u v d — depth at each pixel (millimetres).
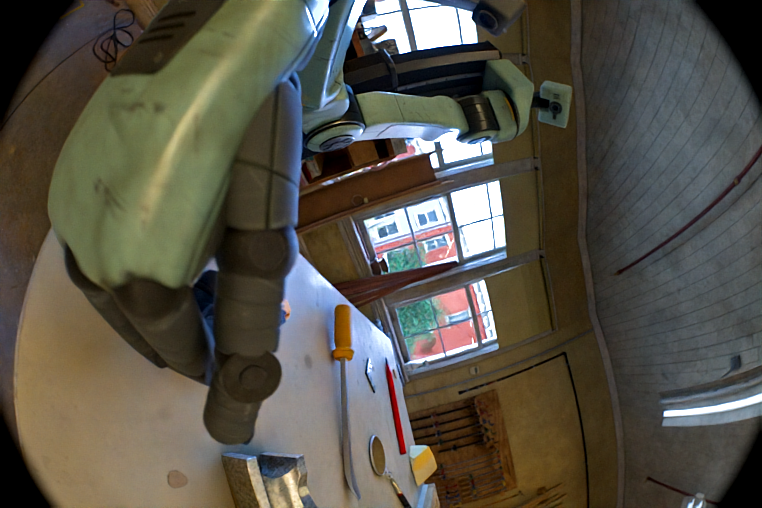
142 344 62
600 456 1719
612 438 1760
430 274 2474
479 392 2459
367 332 641
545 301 2448
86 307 60
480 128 504
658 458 919
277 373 73
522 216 2204
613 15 579
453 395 2509
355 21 145
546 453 1981
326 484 206
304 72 178
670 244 1094
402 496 386
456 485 1998
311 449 215
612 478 1494
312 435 230
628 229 1589
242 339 64
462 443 2264
